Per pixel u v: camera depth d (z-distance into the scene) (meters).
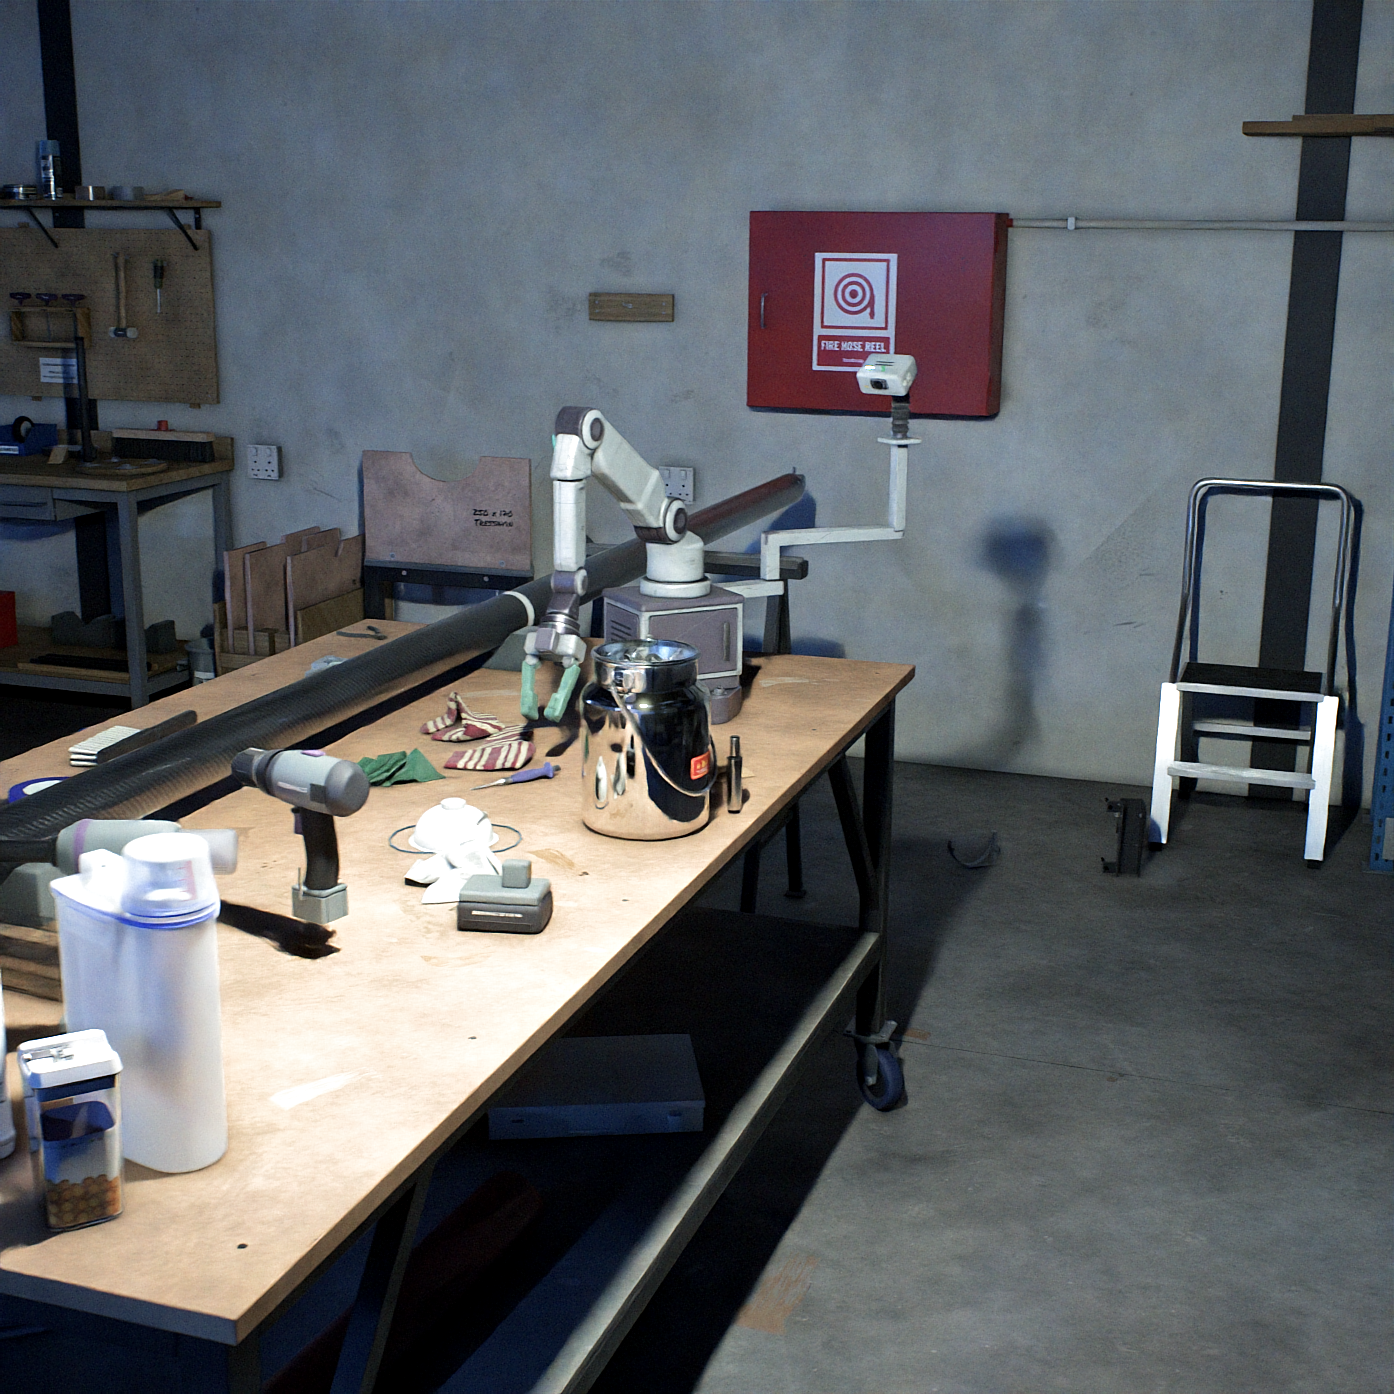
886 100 5.909
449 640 3.413
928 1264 3.306
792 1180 3.591
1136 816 5.259
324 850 2.179
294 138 6.601
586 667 3.690
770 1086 3.126
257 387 6.874
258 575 6.377
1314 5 5.445
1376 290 5.570
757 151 6.078
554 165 6.313
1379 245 5.540
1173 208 5.704
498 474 6.100
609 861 2.576
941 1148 3.720
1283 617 5.862
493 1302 2.496
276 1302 1.559
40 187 6.982
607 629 3.336
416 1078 1.922
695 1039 3.302
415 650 3.301
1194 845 5.550
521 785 2.918
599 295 6.335
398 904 2.408
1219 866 5.370
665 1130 2.963
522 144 6.333
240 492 6.997
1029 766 6.245
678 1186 2.800
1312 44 5.470
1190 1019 4.335
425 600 6.846
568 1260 2.598
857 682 3.590
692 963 3.640
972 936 4.827
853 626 6.335
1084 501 5.990
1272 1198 3.541
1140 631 6.025
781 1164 3.652
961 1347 3.063
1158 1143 3.749
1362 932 4.878
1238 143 5.603
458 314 6.549
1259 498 5.813
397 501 6.242
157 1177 1.719
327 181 6.597
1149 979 4.562
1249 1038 4.236
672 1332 3.097
